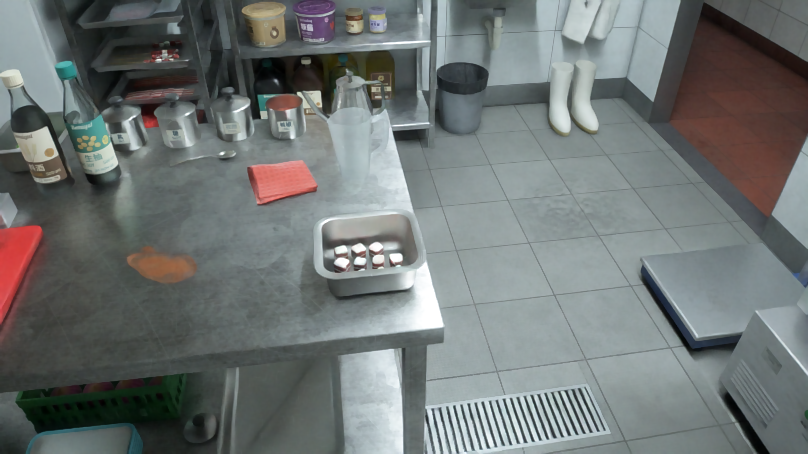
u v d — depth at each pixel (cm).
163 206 111.8
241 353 84.5
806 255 213.6
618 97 340.6
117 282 95.1
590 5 293.5
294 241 103.4
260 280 95.5
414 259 93.5
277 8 251.4
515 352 191.0
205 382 157.4
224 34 284.4
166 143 129.0
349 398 153.6
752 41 407.0
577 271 221.8
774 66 379.4
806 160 209.4
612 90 337.6
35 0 208.2
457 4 293.1
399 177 119.6
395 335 87.1
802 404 141.5
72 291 93.3
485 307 207.1
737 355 165.2
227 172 121.2
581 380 182.0
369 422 147.9
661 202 257.2
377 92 291.1
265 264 98.6
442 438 166.2
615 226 243.7
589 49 319.4
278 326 87.6
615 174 275.1
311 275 96.5
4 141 122.2
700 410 172.7
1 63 212.8
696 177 273.2
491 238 237.5
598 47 319.5
